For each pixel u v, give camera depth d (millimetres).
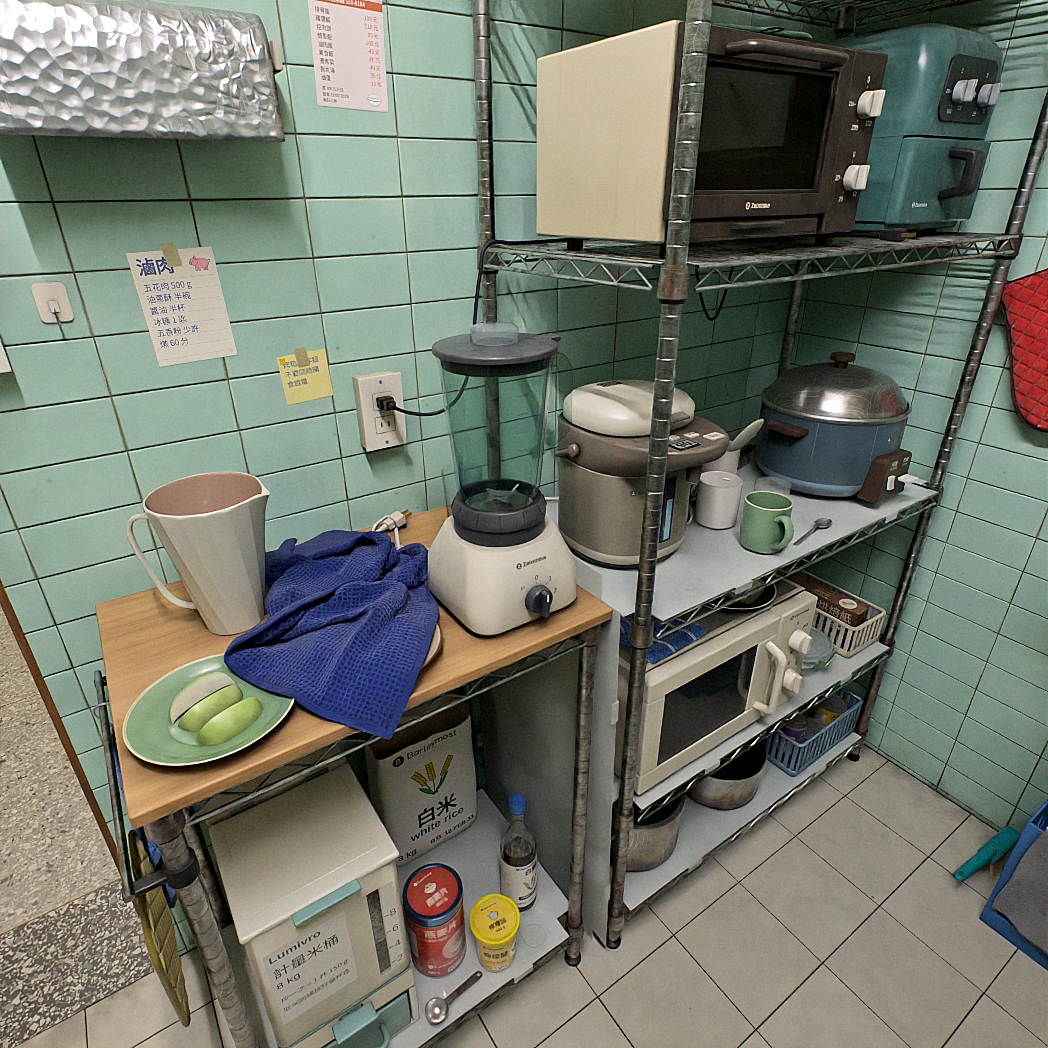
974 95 1062
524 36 1020
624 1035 1183
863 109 873
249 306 942
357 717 725
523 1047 1166
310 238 956
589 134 833
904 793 1647
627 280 1316
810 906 1390
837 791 1655
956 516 1440
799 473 1303
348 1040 1004
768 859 1489
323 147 920
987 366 1317
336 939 903
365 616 810
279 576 974
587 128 833
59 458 880
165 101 716
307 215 942
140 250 845
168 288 877
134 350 882
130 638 865
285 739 700
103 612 920
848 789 1660
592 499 1051
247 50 743
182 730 705
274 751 685
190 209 859
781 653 1204
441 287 1097
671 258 734
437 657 822
